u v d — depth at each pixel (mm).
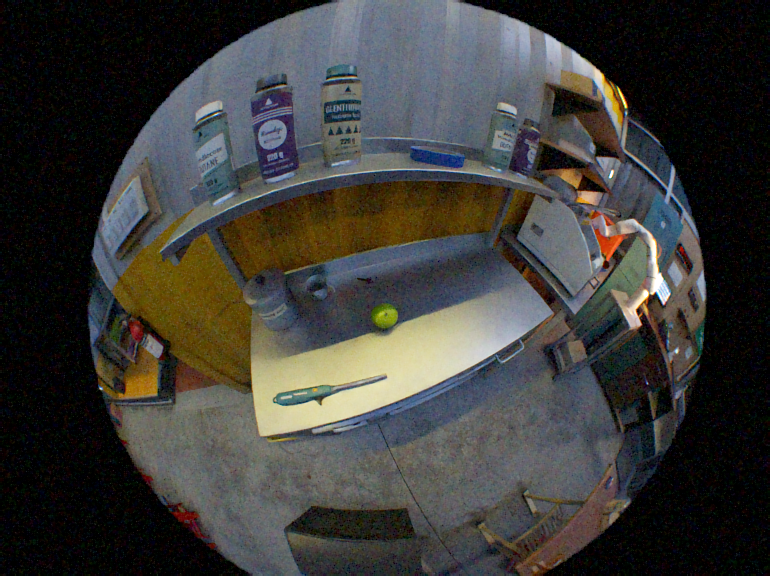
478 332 505
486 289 610
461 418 1066
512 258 1080
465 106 332
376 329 495
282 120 145
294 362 419
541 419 1005
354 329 491
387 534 381
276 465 752
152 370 614
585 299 590
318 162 290
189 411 754
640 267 598
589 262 462
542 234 641
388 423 1040
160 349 328
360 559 230
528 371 1266
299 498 633
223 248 331
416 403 1007
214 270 425
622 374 794
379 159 290
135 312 207
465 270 661
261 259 477
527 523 430
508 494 668
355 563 205
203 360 619
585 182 633
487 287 616
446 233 740
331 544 278
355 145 234
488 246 776
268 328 469
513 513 542
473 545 404
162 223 194
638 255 593
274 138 159
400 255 663
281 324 452
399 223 590
